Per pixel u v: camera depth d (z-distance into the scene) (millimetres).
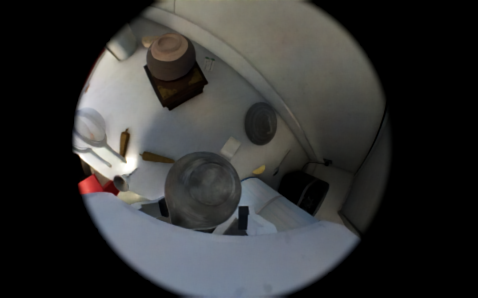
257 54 240
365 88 93
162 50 106
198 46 265
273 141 515
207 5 107
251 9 103
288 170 651
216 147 382
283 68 242
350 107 175
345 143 314
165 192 72
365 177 164
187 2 93
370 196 81
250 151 457
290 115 439
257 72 309
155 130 273
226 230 506
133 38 115
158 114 268
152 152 279
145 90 229
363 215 73
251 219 63
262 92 404
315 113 326
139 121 241
